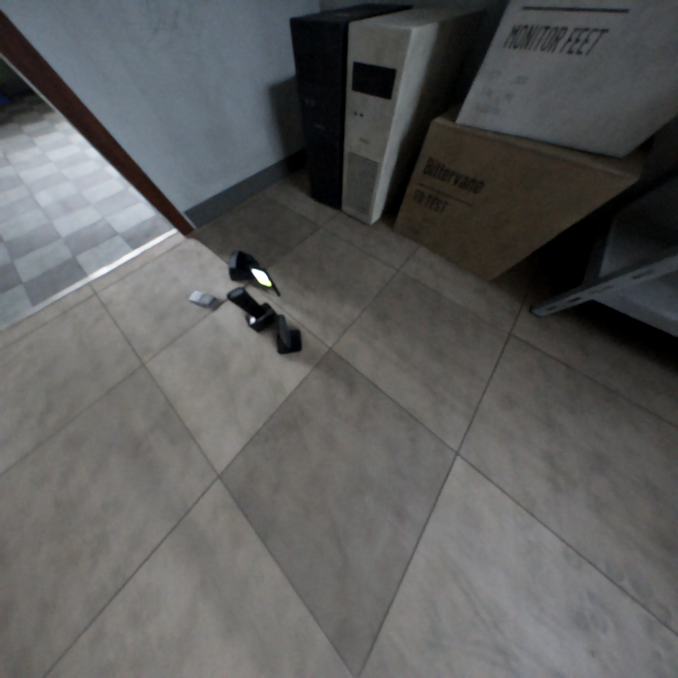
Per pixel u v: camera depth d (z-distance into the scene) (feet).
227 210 2.480
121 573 1.008
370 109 1.408
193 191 2.094
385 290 1.838
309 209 2.471
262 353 1.567
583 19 0.818
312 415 1.342
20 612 0.953
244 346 1.599
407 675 0.846
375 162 1.690
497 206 1.404
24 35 1.054
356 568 0.999
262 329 1.637
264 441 1.274
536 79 0.988
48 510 1.132
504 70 1.022
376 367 1.491
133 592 0.977
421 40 1.101
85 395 1.437
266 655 0.879
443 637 0.891
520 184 1.241
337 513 1.100
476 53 1.562
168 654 0.886
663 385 1.386
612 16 0.783
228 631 0.913
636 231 1.500
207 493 1.155
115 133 1.477
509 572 0.981
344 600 0.949
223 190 2.311
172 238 2.261
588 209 1.117
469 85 1.703
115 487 1.177
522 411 1.327
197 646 0.894
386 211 2.338
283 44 1.929
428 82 1.386
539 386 1.401
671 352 1.499
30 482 1.197
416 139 1.777
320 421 1.324
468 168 1.368
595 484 1.136
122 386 1.464
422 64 1.228
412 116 1.502
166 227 2.358
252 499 1.137
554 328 1.615
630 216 1.587
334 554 1.024
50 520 1.111
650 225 1.529
